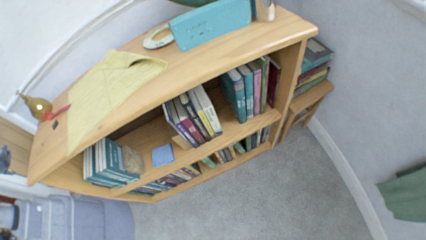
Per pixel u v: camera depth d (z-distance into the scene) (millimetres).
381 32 261
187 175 816
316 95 576
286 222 722
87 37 344
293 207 750
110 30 366
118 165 493
